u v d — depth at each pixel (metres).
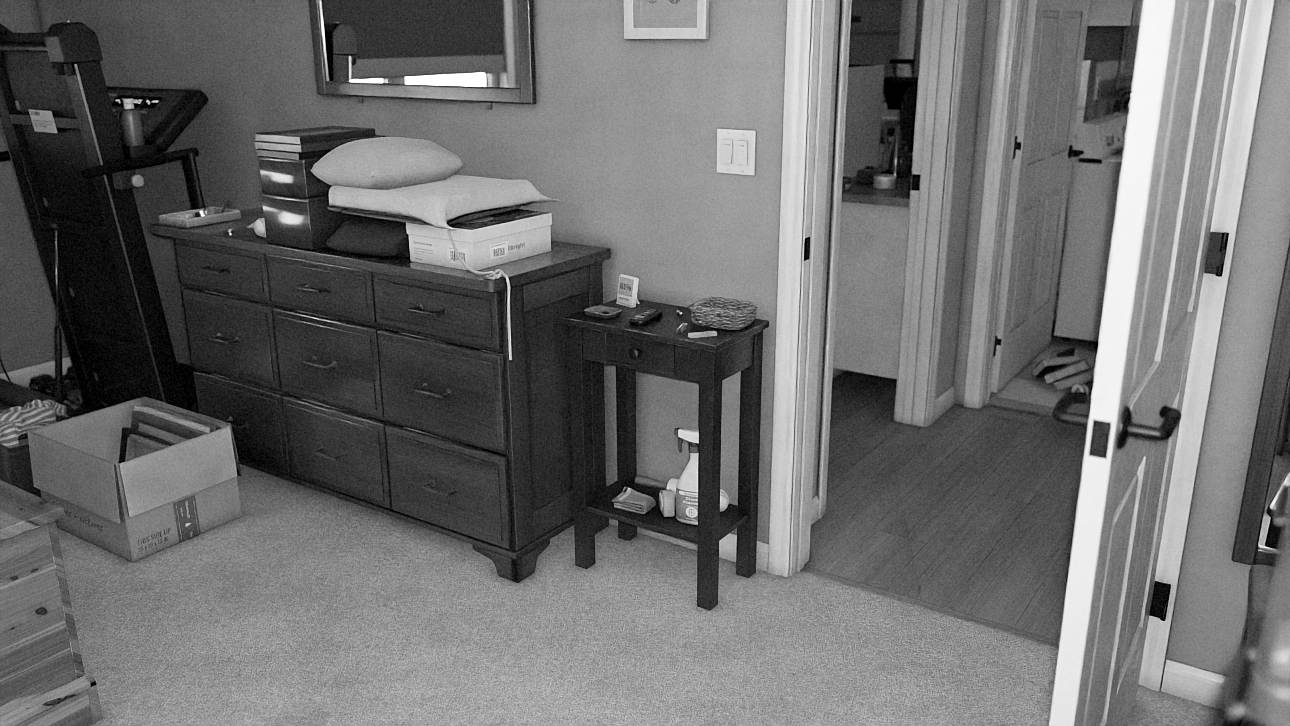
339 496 3.406
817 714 2.455
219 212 3.644
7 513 2.253
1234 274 2.233
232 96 3.931
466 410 2.957
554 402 3.061
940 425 4.240
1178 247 1.758
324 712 2.466
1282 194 2.147
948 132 3.874
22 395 4.350
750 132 2.773
